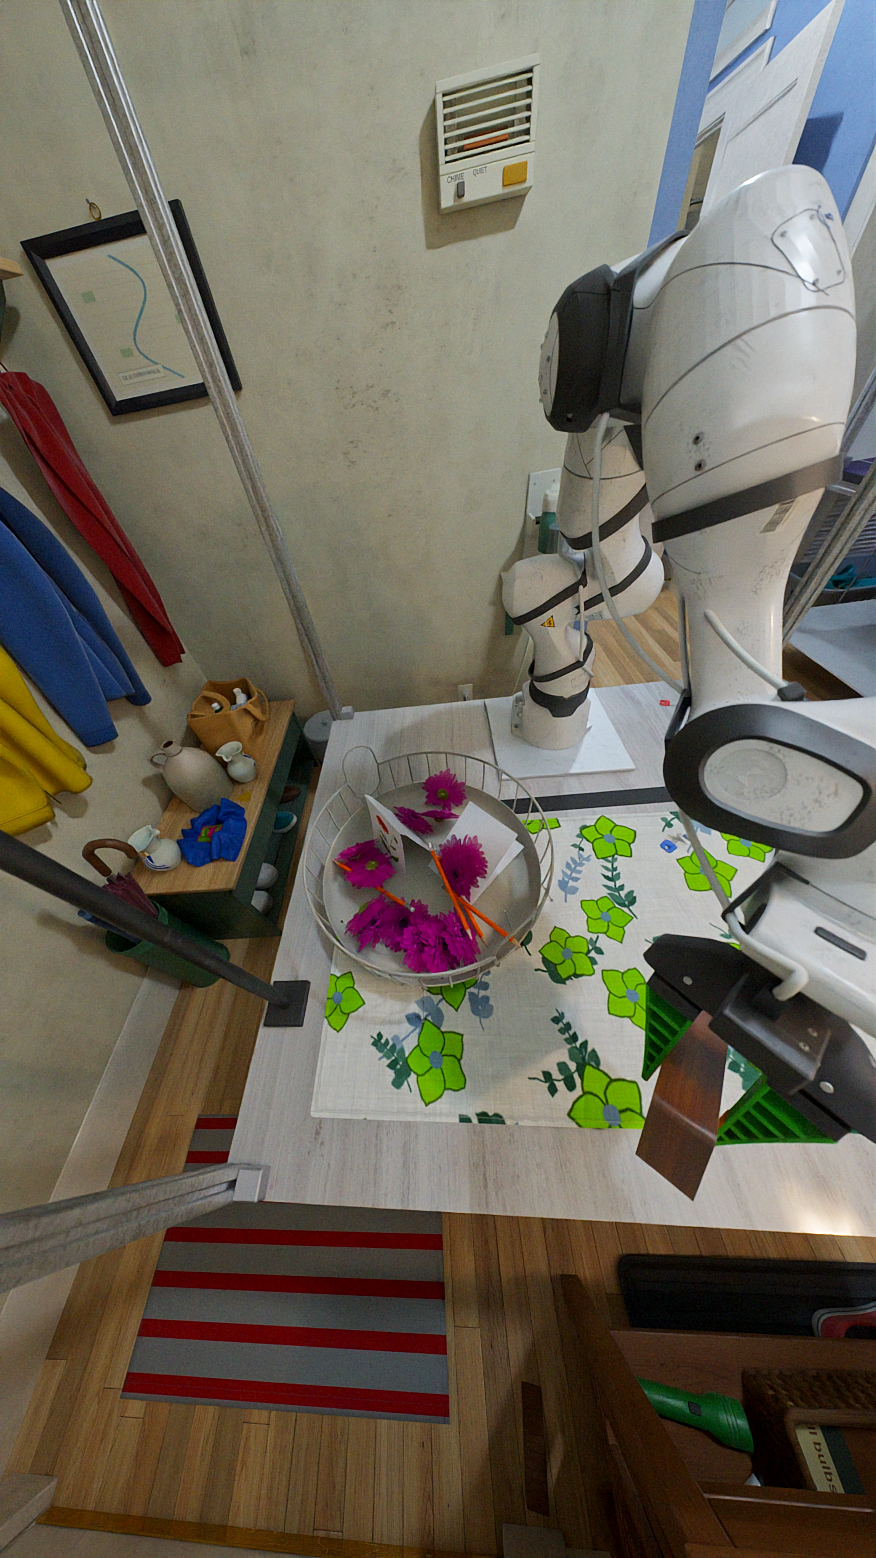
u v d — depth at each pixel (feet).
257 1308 2.882
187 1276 3.038
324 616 5.063
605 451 1.428
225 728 4.577
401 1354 2.660
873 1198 1.257
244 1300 2.916
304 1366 2.683
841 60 4.866
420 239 2.864
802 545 7.543
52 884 0.830
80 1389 2.759
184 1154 3.551
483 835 2.140
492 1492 2.305
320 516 4.205
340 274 2.983
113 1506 2.442
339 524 4.264
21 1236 0.767
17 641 3.028
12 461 3.318
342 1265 2.964
